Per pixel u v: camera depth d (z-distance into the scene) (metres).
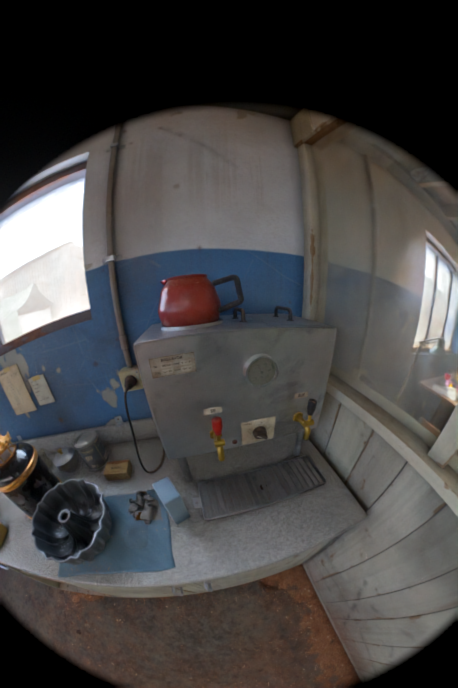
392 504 0.348
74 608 0.474
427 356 1.034
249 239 0.456
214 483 0.533
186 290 0.325
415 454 0.281
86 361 0.516
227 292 0.539
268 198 0.378
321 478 0.539
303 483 0.516
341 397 0.500
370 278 0.609
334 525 0.405
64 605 0.458
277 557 0.354
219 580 0.463
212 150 0.233
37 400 0.505
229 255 0.474
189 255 0.446
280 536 0.401
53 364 0.473
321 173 0.292
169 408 0.384
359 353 0.815
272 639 0.506
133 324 0.511
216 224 0.408
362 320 0.717
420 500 0.268
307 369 0.426
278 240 0.473
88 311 0.475
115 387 0.596
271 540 0.394
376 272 0.596
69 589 0.527
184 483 0.549
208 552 0.371
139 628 0.509
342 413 0.525
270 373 0.391
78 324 0.447
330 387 0.540
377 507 0.398
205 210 0.373
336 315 0.675
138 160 0.201
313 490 0.509
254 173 0.313
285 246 0.489
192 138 0.185
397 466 0.340
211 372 0.368
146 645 0.419
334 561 0.584
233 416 0.440
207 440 0.457
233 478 0.547
